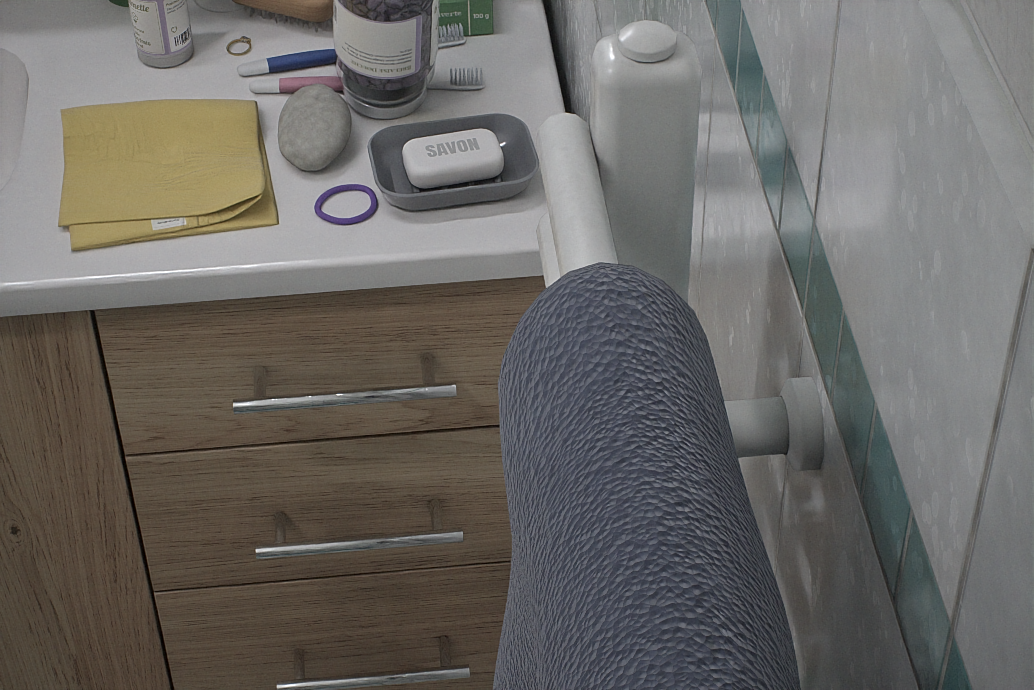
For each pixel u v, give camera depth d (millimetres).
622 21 1261
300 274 1435
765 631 566
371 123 1557
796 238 788
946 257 581
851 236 696
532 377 649
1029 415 517
